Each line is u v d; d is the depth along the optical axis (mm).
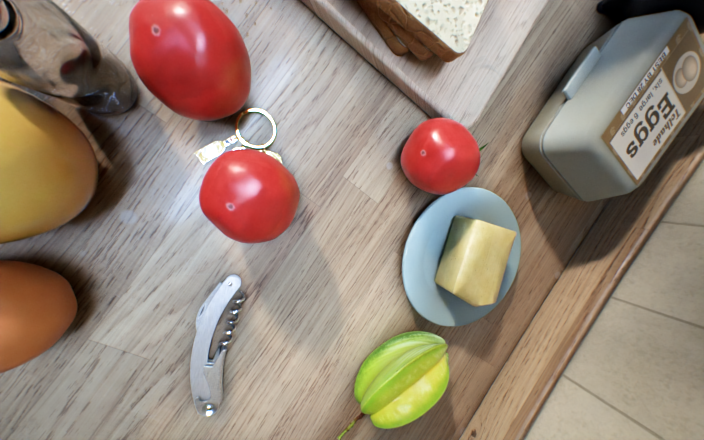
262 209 165
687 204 307
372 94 242
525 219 322
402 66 227
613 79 247
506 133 294
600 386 278
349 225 254
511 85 287
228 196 158
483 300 262
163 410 227
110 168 192
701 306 260
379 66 231
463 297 257
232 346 237
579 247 356
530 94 296
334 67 228
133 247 203
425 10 184
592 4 303
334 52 226
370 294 272
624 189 263
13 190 128
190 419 235
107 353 208
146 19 137
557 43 297
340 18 207
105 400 213
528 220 324
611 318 299
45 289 165
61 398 204
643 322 280
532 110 301
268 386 253
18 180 128
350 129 240
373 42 216
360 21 211
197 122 203
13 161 126
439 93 241
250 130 215
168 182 203
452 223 275
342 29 214
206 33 141
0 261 163
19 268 164
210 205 162
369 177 253
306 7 215
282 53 214
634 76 240
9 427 198
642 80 241
